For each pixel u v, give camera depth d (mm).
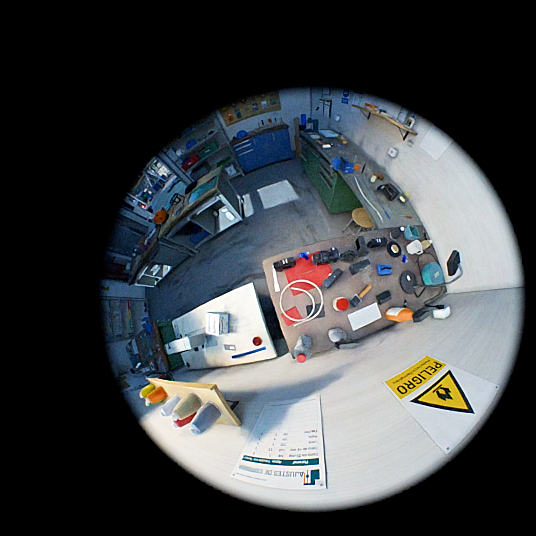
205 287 1608
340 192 1090
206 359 795
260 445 154
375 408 210
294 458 120
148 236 746
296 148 1448
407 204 708
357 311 678
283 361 727
